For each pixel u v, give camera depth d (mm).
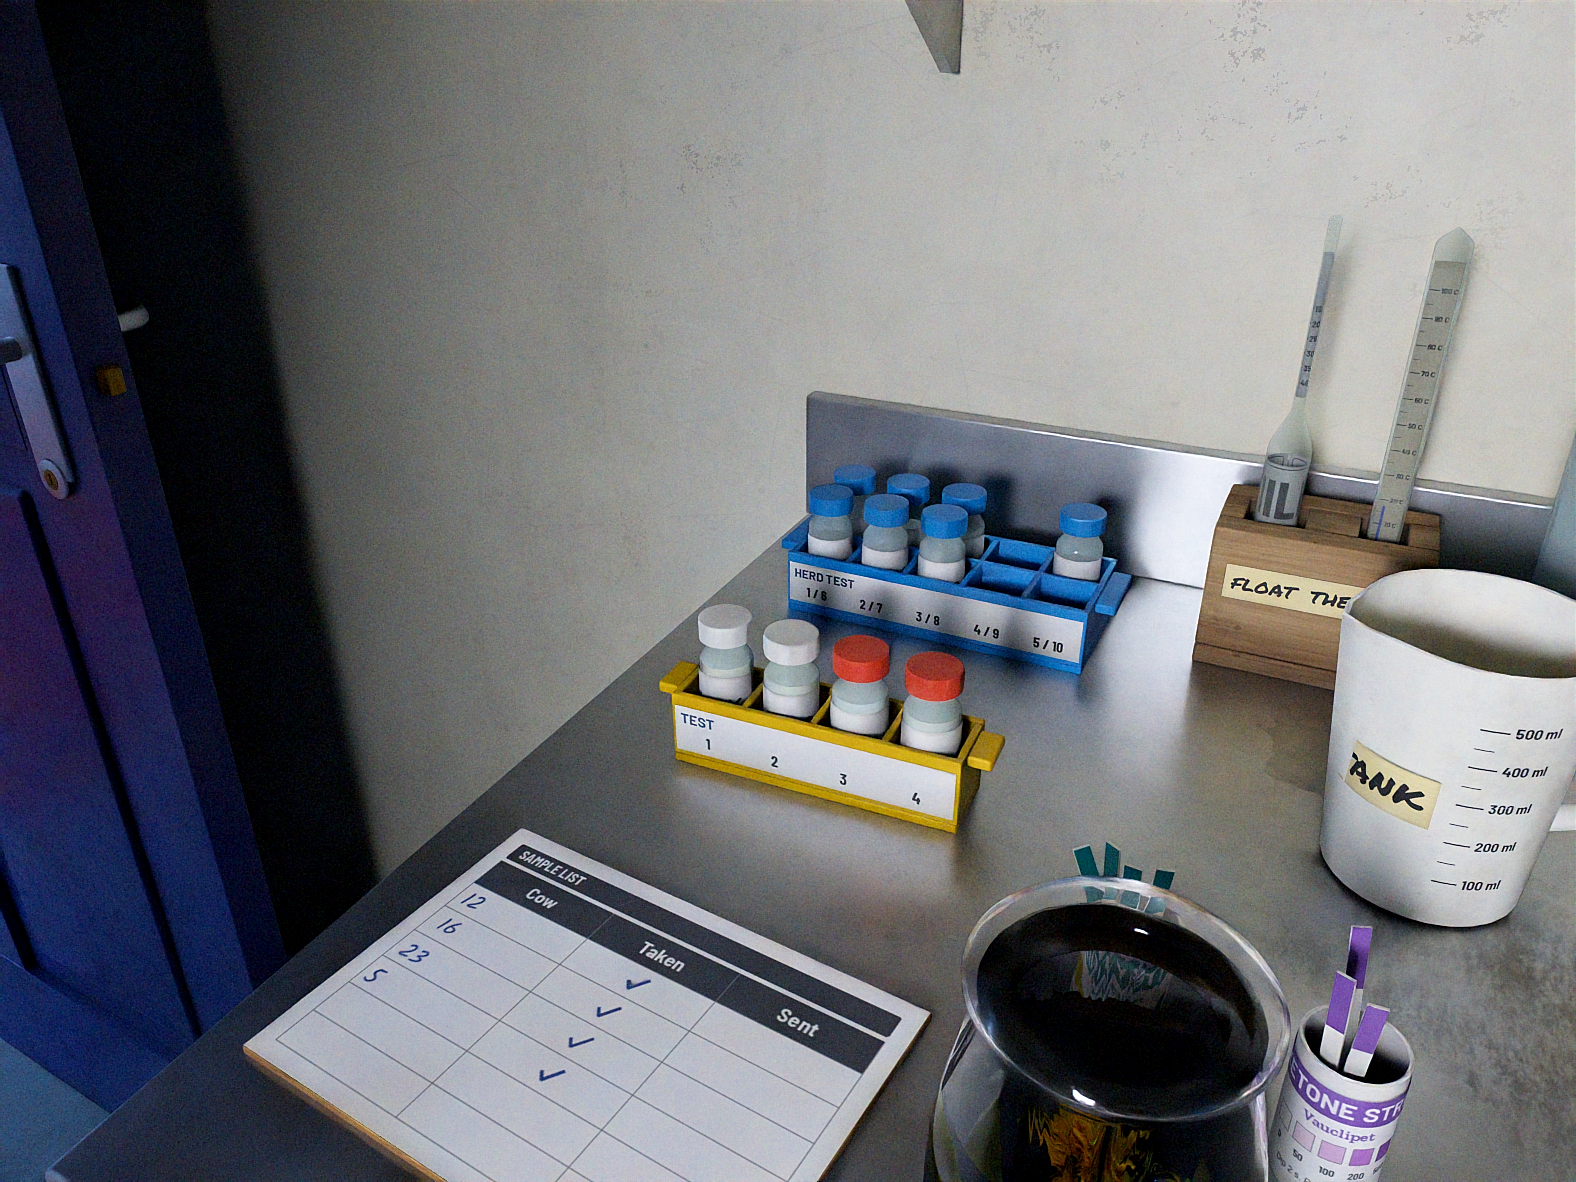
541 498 1017
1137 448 752
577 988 470
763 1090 427
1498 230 634
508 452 1012
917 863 540
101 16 1012
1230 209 687
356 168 958
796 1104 421
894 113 749
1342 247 670
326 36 917
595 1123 415
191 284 1100
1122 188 708
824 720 579
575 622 1061
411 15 876
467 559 1089
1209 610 675
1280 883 526
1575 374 645
